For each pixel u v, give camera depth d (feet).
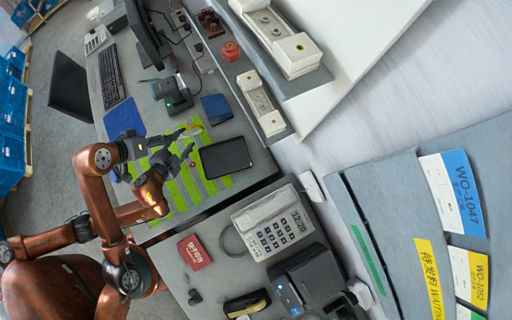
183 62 2.941
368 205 1.039
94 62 2.873
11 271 0.793
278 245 1.970
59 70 2.471
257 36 0.727
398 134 0.649
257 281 2.041
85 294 1.381
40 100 5.114
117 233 1.575
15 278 0.766
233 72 1.508
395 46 0.466
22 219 4.400
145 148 1.661
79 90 3.131
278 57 0.696
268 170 2.780
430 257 0.601
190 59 2.955
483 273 0.323
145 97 2.825
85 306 1.302
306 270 1.696
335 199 1.340
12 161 3.657
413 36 0.387
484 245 0.356
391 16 0.369
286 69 0.699
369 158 0.895
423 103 0.481
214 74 2.935
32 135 4.902
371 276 1.281
